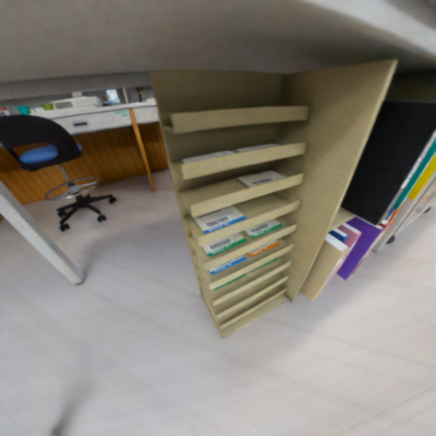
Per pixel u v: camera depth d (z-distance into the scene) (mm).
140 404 475
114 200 1566
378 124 379
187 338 633
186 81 317
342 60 461
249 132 445
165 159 2119
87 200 1372
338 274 747
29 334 639
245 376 527
